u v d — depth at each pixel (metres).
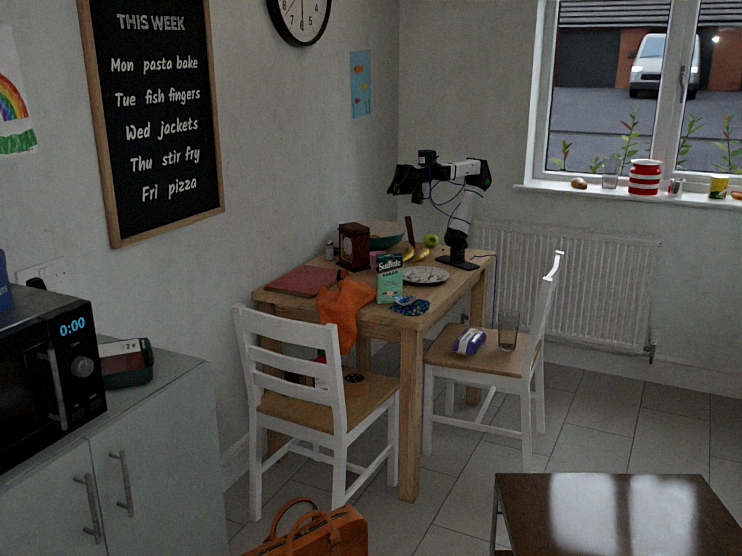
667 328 3.297
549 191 3.310
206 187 2.215
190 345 2.286
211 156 2.215
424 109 3.500
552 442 2.888
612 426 3.007
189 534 1.738
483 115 3.374
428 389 2.681
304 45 2.572
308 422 2.195
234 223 2.409
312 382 2.453
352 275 2.684
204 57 2.114
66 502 1.350
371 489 2.586
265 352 2.151
